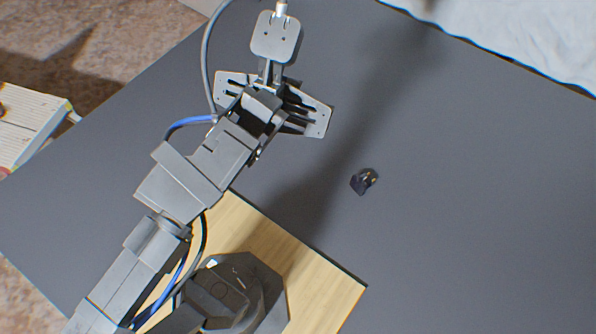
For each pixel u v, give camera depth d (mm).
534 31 996
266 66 415
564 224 836
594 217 845
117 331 343
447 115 980
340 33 1126
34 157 911
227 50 1089
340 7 1183
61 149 922
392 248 807
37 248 802
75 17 2340
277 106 418
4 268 1590
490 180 889
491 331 729
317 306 736
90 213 841
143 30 2290
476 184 883
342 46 1100
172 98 1002
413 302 754
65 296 755
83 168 897
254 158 392
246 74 467
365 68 1059
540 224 836
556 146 936
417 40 1114
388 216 843
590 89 1015
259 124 416
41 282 768
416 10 1143
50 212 842
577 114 984
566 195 871
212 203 364
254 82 431
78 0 2417
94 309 349
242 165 376
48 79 2095
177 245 356
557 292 766
